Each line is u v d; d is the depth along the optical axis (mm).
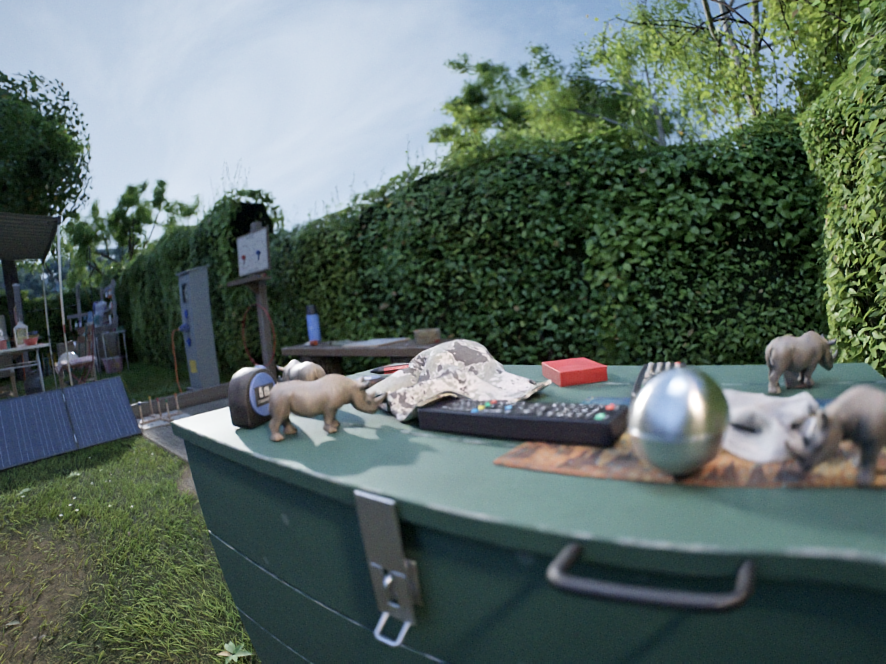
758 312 2081
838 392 389
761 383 488
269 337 3647
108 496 1511
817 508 201
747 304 2017
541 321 2686
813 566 166
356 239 3632
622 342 2404
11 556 1042
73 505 1408
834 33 2863
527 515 274
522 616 285
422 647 352
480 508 290
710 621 209
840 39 2676
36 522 1250
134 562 1061
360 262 3528
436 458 391
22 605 836
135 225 25098
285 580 470
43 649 708
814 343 424
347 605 404
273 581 491
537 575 274
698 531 219
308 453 426
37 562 1009
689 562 206
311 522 409
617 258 2326
